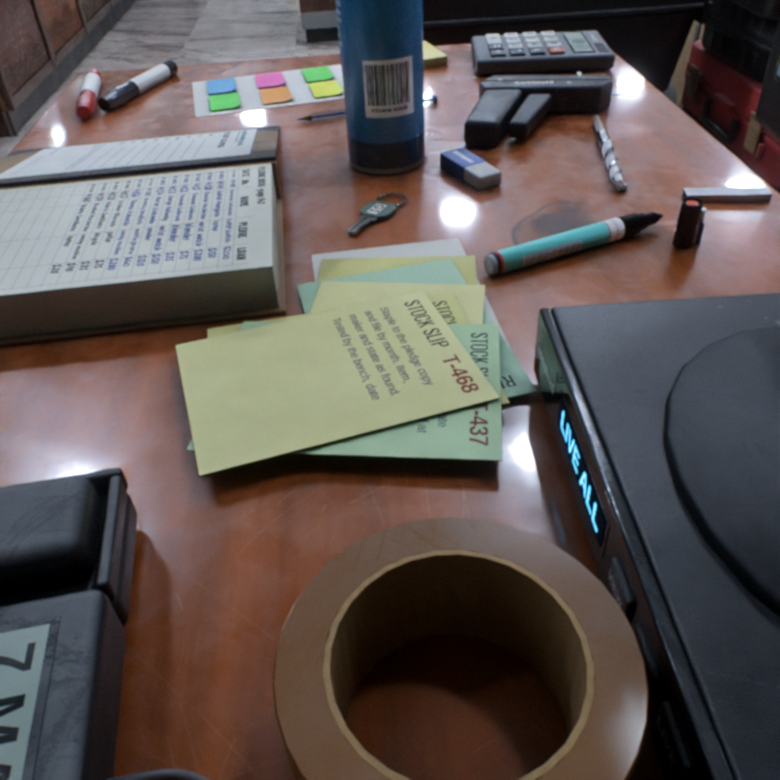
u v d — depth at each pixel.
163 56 3.812
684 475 0.266
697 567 0.243
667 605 0.234
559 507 0.325
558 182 0.588
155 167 0.563
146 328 0.452
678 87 2.110
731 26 1.242
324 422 0.359
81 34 3.757
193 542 0.320
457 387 0.374
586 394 0.315
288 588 0.299
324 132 0.703
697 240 0.497
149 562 0.313
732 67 1.266
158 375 0.416
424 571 0.252
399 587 0.253
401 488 0.339
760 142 1.177
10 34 2.952
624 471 0.278
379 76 0.565
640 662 0.214
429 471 0.346
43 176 0.566
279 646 0.225
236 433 0.356
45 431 0.383
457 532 0.255
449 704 0.257
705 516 0.251
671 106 0.708
